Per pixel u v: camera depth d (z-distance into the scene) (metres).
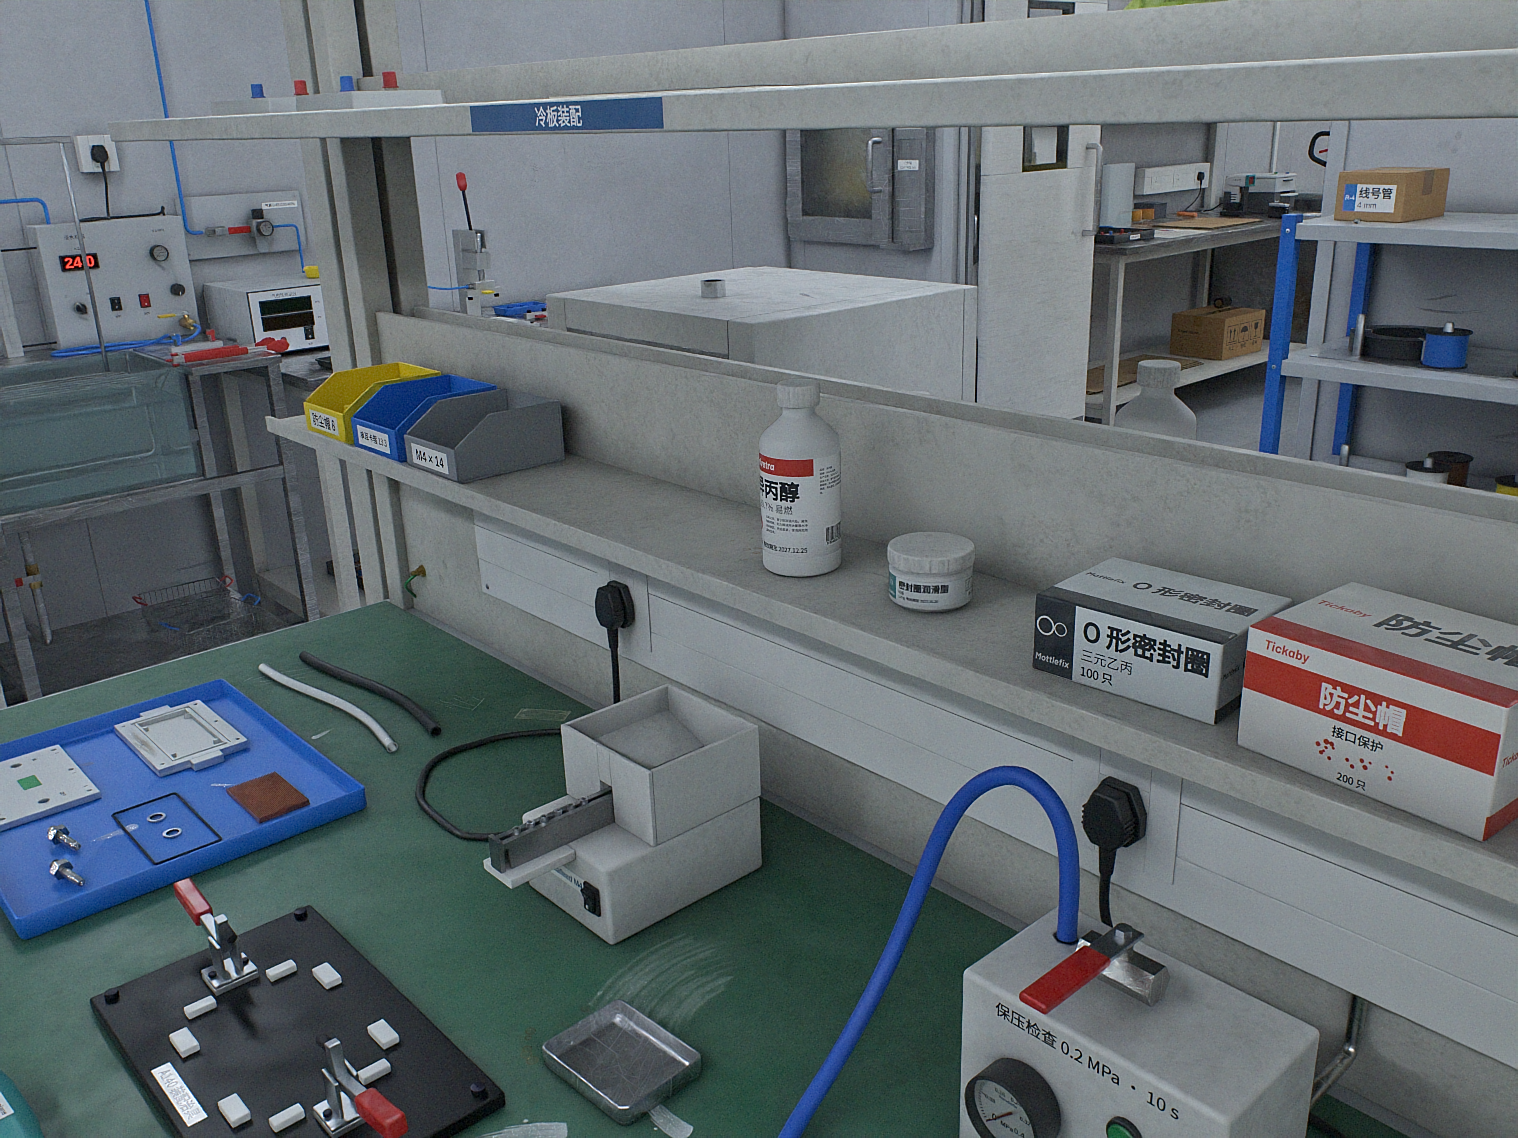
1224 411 6.094
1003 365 4.577
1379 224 2.931
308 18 1.529
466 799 1.231
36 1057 0.906
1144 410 0.964
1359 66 0.426
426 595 1.689
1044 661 0.787
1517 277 3.104
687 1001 0.941
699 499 1.167
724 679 1.146
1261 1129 0.674
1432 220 2.979
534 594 1.363
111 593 3.539
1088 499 0.875
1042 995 0.675
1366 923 0.740
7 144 2.844
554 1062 0.867
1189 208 6.727
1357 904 0.741
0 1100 0.822
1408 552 0.723
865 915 1.034
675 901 1.040
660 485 1.215
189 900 0.982
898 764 1.003
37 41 3.127
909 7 4.229
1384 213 2.968
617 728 1.110
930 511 0.986
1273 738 0.674
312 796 1.240
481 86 1.323
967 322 1.699
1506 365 2.977
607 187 4.309
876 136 4.367
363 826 1.190
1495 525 0.686
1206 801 0.799
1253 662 0.673
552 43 4.051
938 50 0.893
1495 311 3.158
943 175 4.286
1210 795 0.796
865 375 1.588
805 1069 0.870
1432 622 0.665
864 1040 0.895
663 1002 0.941
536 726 1.374
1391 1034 0.806
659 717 1.134
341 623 1.675
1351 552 0.748
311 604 3.265
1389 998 0.740
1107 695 0.757
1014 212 4.422
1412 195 2.949
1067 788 0.881
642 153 4.371
